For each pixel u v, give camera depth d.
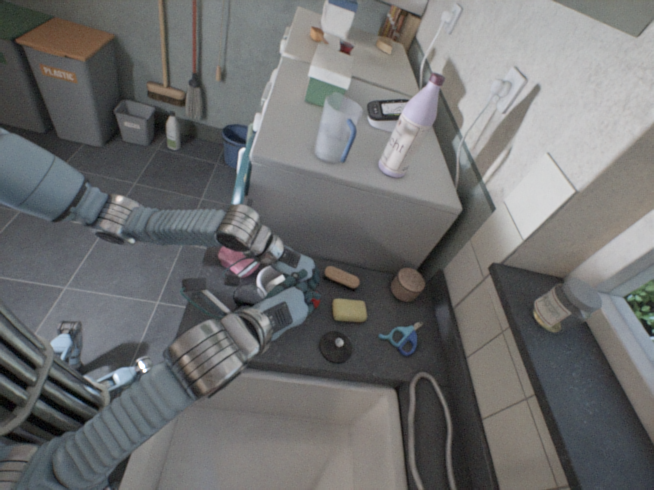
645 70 0.524
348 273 0.892
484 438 0.673
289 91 0.968
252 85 2.321
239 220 0.598
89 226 0.702
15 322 0.740
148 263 1.793
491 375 0.694
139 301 1.648
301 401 0.818
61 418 0.893
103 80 2.058
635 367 0.597
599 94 0.593
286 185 0.789
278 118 0.854
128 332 1.541
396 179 0.835
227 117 2.492
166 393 0.362
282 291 0.493
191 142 2.541
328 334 0.779
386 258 0.979
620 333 0.641
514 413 0.619
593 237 0.679
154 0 1.970
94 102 2.014
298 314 0.489
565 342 0.639
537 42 0.780
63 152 2.108
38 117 2.079
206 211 0.648
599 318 0.675
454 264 0.907
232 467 0.797
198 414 0.846
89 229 0.711
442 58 1.285
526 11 0.844
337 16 1.370
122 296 1.639
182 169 2.326
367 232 0.901
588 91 0.617
